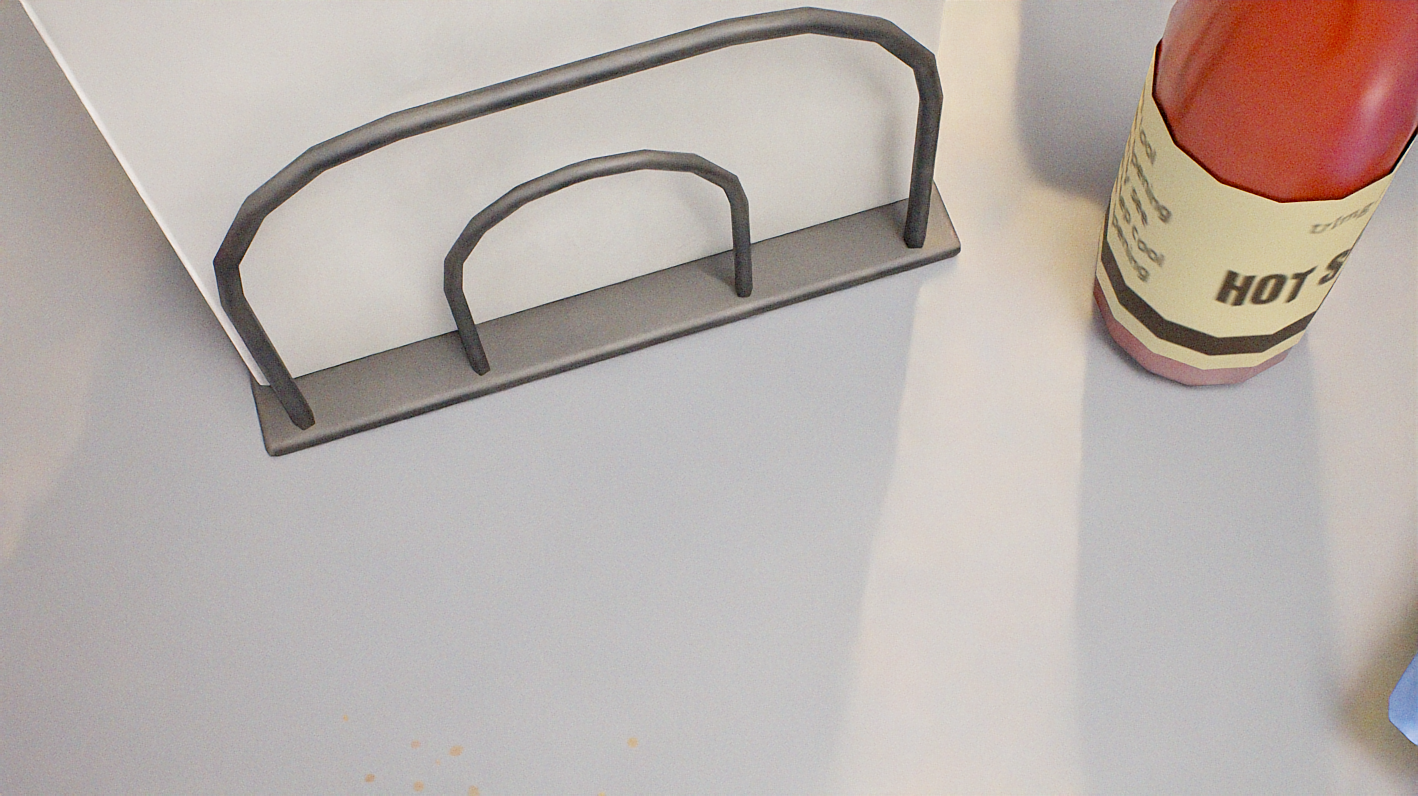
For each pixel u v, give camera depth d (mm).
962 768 360
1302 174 308
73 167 428
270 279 358
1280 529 377
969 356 397
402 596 381
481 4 303
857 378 396
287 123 315
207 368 405
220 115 308
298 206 339
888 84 362
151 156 312
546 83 309
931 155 368
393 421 395
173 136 309
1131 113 420
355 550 386
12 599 385
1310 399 389
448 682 373
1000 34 431
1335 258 342
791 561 380
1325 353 393
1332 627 368
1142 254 355
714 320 399
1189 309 358
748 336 401
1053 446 387
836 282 401
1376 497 379
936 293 404
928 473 386
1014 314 401
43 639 381
